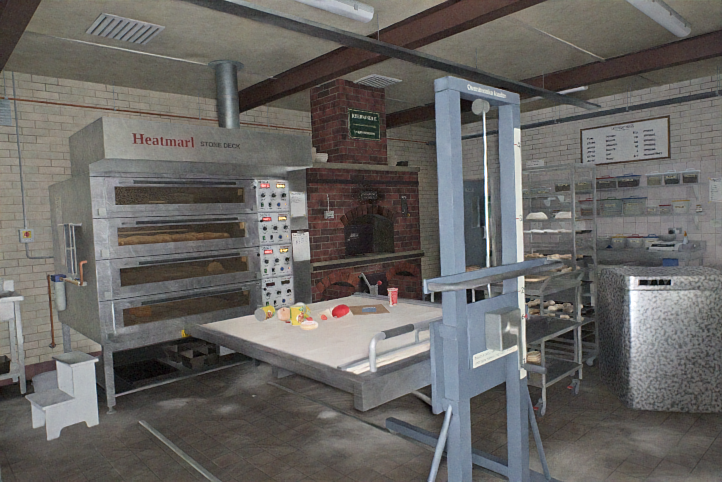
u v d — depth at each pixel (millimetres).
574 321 3831
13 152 4732
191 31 3918
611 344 3755
